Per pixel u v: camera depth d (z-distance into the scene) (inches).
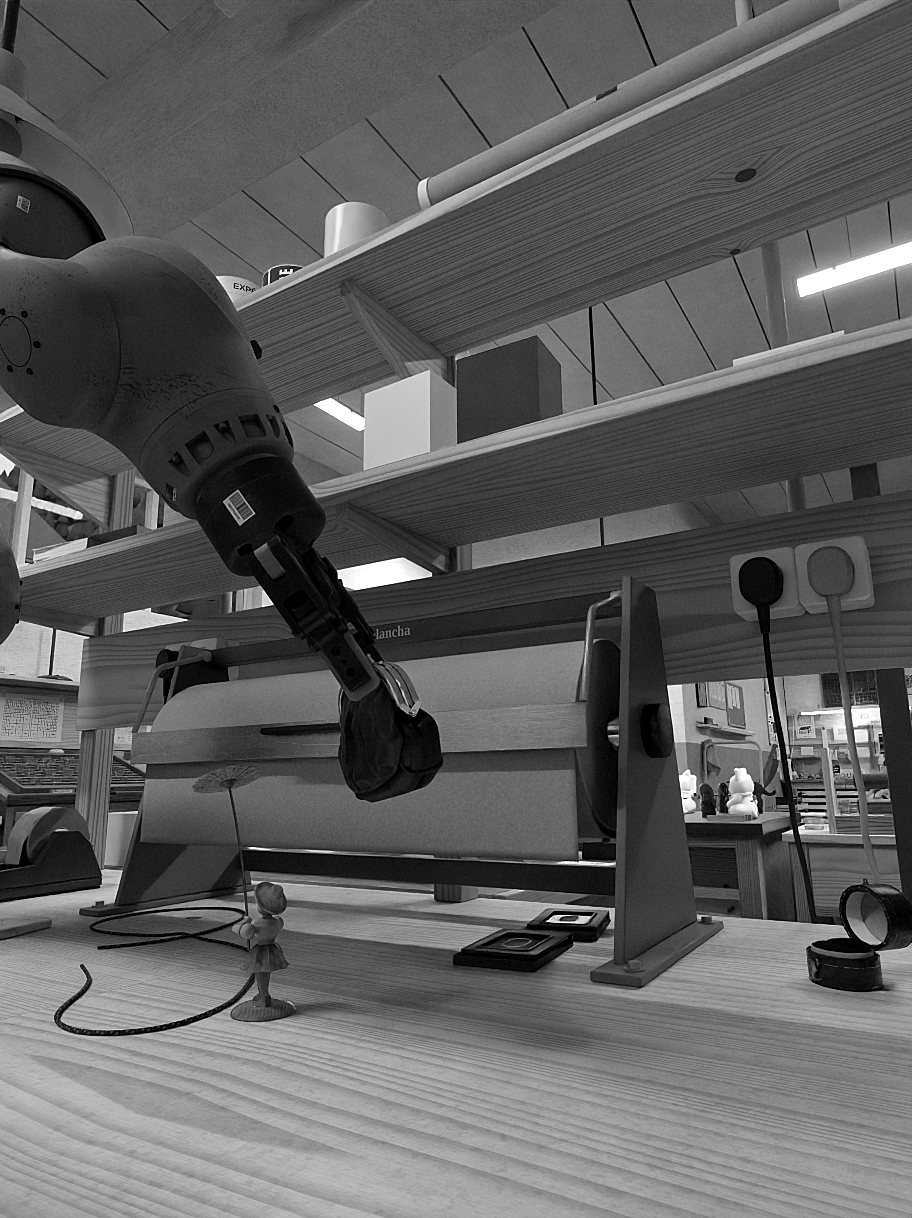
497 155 32.62
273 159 89.66
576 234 34.95
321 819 31.72
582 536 240.87
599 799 27.54
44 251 21.76
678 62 28.74
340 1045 18.10
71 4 87.52
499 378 31.73
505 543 255.53
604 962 25.75
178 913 36.84
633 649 28.41
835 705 352.33
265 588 17.35
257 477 19.06
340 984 23.52
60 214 22.26
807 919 98.03
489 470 31.91
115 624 59.59
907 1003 20.65
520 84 98.89
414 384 34.09
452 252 36.01
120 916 35.78
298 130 85.72
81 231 23.01
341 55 76.94
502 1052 17.46
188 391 18.83
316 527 20.42
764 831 98.14
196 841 35.40
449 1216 10.95
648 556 35.88
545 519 38.09
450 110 102.31
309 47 76.08
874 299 145.78
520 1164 12.39
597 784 27.55
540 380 31.01
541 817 26.58
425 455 31.86
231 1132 13.69
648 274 37.82
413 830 29.25
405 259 36.44
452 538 40.86
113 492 60.99
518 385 31.22
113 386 18.58
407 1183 11.86
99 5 87.68
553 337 155.35
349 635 18.25
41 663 140.83
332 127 85.40
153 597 52.71
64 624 56.53
